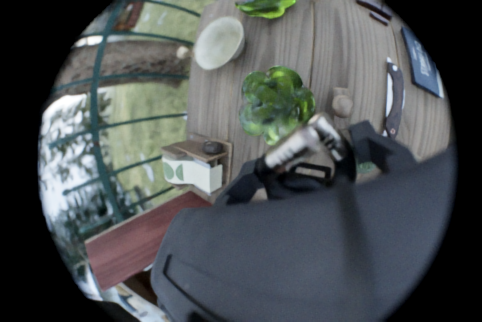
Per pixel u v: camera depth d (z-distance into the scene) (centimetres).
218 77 28.9
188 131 38.9
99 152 34.9
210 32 21.3
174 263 6.8
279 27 18.8
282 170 7.7
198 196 44.1
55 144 15.2
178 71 136.4
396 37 7.5
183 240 7.5
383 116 15.1
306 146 5.9
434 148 9.3
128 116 313.7
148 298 21.8
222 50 24.8
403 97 11.0
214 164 30.7
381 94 14.2
